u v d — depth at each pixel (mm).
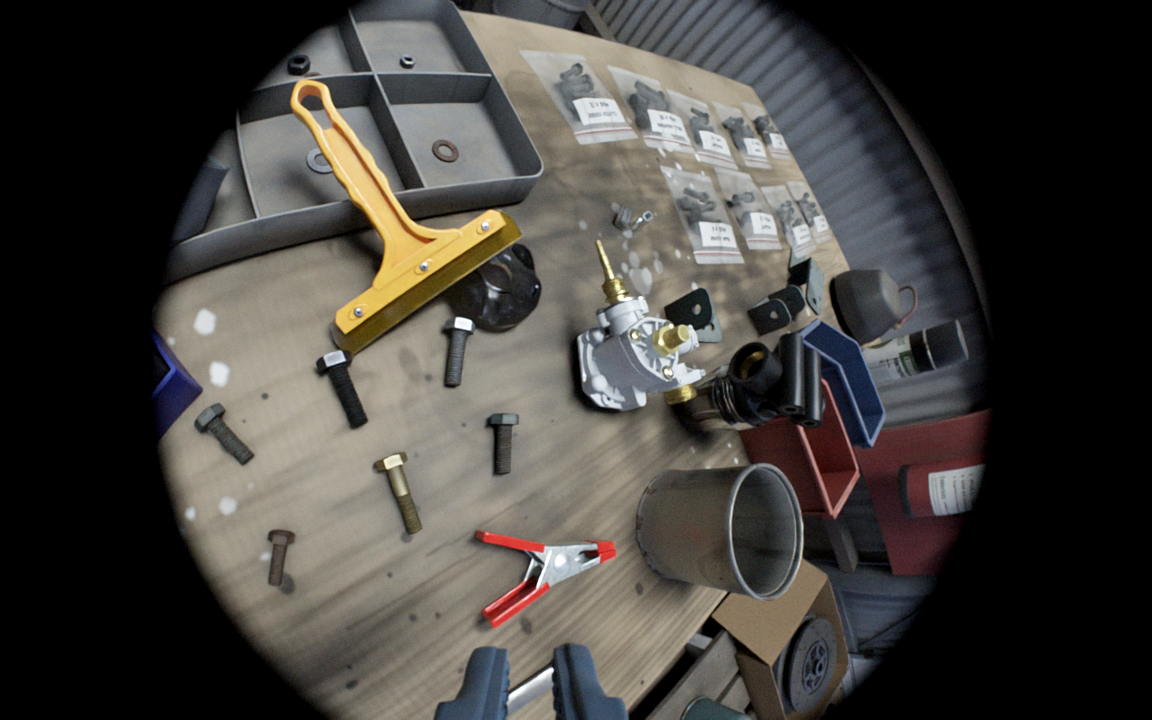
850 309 644
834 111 1099
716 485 272
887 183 1065
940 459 1082
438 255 245
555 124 401
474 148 330
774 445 393
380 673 199
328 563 203
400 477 226
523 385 300
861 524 1499
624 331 283
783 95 1198
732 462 406
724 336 457
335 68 276
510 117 326
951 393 1099
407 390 253
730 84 732
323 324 235
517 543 242
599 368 312
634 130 479
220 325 202
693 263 463
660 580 319
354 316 227
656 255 429
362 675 193
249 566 180
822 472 448
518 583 257
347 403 221
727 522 243
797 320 576
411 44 324
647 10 1438
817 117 1142
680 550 277
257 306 216
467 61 340
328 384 228
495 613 234
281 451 205
